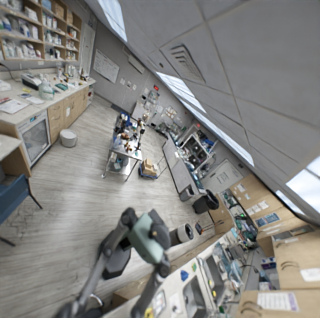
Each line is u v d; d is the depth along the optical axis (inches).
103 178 82.38
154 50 57.21
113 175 91.09
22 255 35.08
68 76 87.28
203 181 207.69
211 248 63.01
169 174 161.11
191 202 148.88
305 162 23.98
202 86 46.73
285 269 32.68
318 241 37.87
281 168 41.33
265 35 11.82
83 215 57.40
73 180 65.80
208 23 16.79
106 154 101.71
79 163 76.34
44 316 30.33
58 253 41.76
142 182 110.15
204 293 40.79
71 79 87.45
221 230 129.70
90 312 25.51
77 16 74.60
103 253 26.47
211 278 55.41
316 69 10.19
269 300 24.73
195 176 130.08
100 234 56.96
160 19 27.12
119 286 47.55
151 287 23.24
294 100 15.14
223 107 46.21
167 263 24.90
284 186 57.50
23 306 29.02
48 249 40.54
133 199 88.60
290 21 9.12
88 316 24.77
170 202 118.33
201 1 14.69
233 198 142.07
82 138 93.81
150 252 23.87
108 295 43.23
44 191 51.88
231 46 17.20
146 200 97.40
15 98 41.34
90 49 130.37
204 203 126.02
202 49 24.62
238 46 16.11
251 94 22.93
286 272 31.17
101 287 43.55
